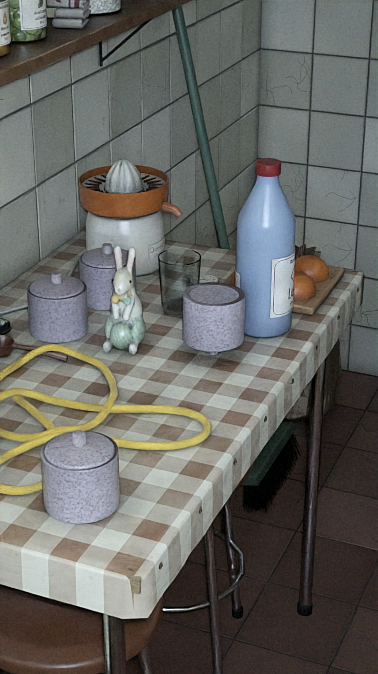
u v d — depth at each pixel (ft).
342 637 7.791
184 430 5.333
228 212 10.114
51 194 7.109
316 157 10.366
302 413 10.144
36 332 6.132
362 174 10.264
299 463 9.688
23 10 5.511
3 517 4.725
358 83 9.940
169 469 5.043
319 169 10.403
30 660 5.403
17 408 5.508
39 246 7.097
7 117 6.493
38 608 5.688
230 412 5.479
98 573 4.434
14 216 6.747
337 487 9.373
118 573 4.408
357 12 9.698
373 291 10.688
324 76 10.031
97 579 4.447
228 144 9.817
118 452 4.712
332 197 10.465
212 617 7.103
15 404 5.542
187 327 5.860
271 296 6.047
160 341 6.137
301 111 10.241
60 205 7.242
